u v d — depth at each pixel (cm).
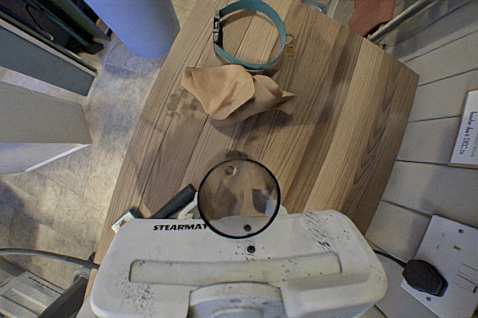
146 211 30.9
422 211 24.7
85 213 118.2
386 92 32.2
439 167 24.3
